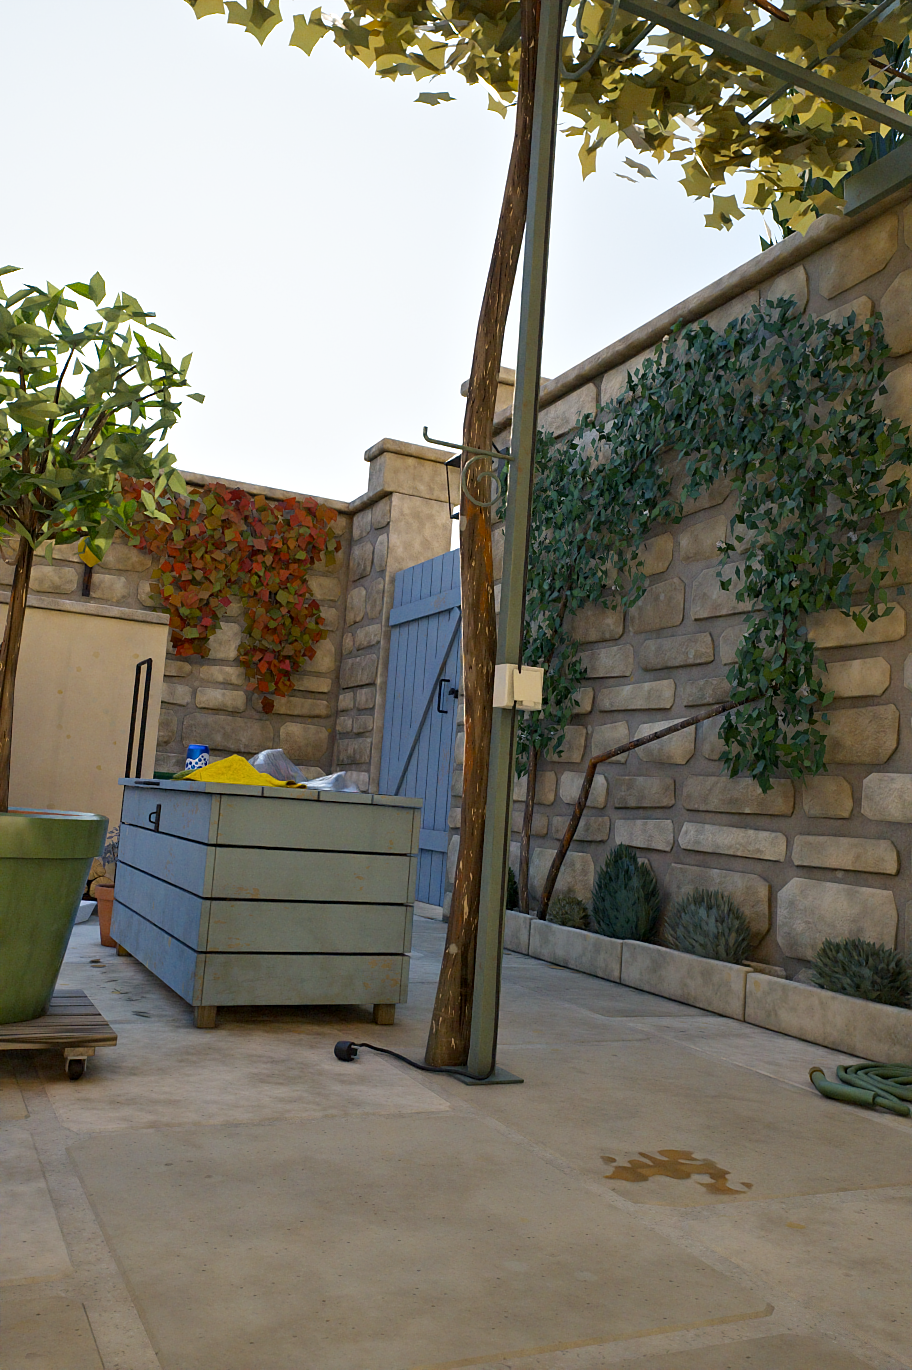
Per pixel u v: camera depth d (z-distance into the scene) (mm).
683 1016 3002
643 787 3718
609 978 3523
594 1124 1877
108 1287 1150
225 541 6221
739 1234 1418
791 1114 2038
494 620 2293
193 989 2383
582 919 3799
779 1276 1294
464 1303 1164
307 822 2517
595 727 4031
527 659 4309
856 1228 1471
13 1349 1006
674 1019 2930
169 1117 1742
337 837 2545
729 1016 3008
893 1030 2516
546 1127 1838
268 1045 2286
